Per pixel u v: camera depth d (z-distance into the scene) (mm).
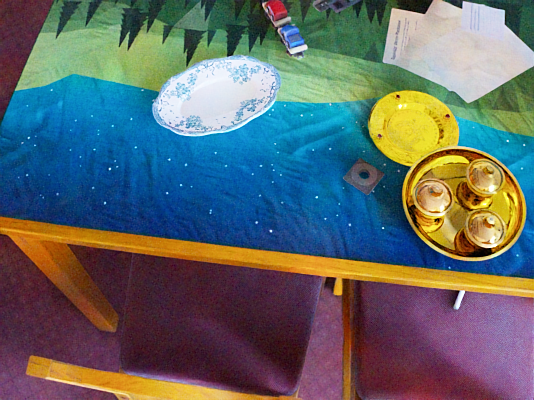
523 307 1173
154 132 1040
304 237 943
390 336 1150
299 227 951
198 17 1165
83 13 1182
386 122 1038
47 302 1674
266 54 1116
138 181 996
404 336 1147
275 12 1104
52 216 969
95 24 1166
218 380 1131
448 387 1106
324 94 1070
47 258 1151
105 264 1727
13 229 961
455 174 978
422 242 935
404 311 1170
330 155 1011
